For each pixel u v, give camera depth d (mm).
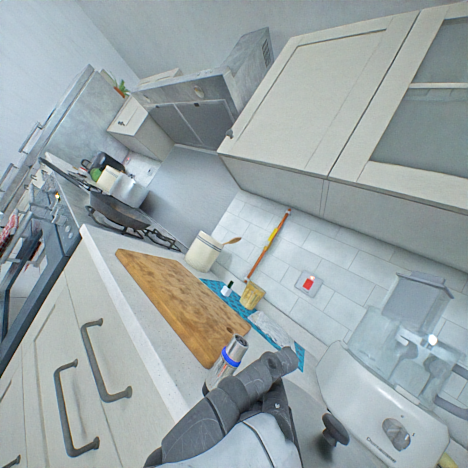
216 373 208
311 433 209
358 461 202
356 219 590
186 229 1140
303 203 718
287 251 773
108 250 436
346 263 649
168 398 200
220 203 1069
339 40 627
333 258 676
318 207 673
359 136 469
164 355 236
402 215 439
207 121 949
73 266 487
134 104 1571
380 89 481
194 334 289
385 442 263
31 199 786
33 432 337
